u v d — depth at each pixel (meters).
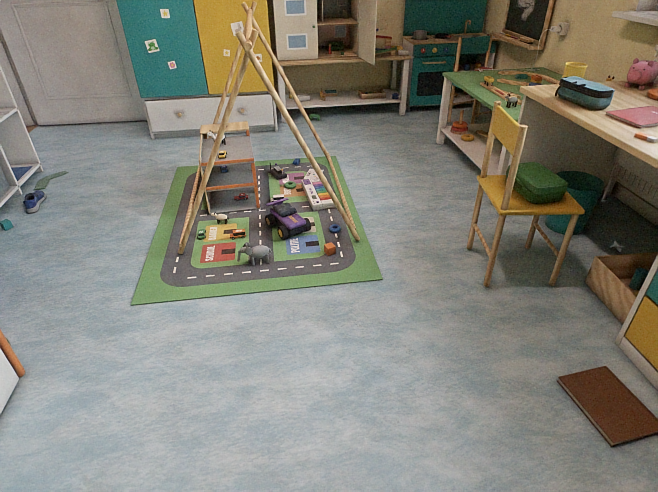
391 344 1.539
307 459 1.202
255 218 2.246
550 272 1.857
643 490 1.121
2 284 1.847
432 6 3.468
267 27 2.875
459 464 1.184
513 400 1.345
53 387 1.412
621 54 2.266
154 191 2.523
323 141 3.114
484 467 1.176
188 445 1.241
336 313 1.672
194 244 2.060
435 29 3.566
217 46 2.895
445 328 1.599
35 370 1.469
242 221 2.224
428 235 2.103
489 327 1.599
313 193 2.382
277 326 1.620
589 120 1.547
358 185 2.545
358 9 3.135
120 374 1.450
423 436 1.252
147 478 1.166
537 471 1.165
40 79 3.277
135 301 1.737
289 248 2.021
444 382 1.404
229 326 1.624
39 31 3.109
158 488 1.144
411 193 2.454
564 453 1.205
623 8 2.227
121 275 1.885
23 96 3.375
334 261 1.934
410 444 1.233
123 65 3.287
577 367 1.445
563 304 1.694
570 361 1.466
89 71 3.285
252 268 1.901
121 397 1.376
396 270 1.884
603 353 1.492
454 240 2.065
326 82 3.701
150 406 1.348
